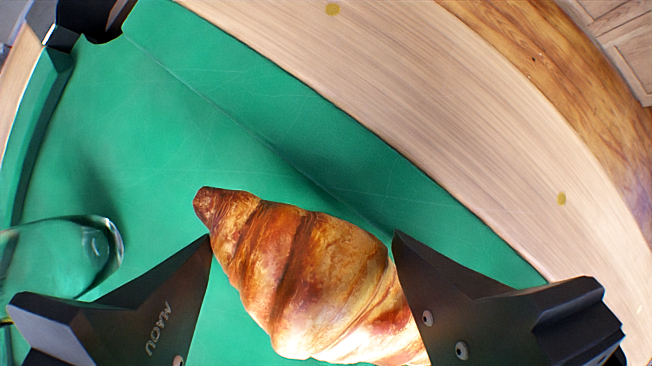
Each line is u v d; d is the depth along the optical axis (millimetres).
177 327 85
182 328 88
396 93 172
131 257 233
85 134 232
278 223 113
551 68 926
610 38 736
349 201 178
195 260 102
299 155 178
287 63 176
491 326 62
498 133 169
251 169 221
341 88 174
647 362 160
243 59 178
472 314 71
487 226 175
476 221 173
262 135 180
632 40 633
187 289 95
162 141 225
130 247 233
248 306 112
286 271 107
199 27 179
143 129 226
